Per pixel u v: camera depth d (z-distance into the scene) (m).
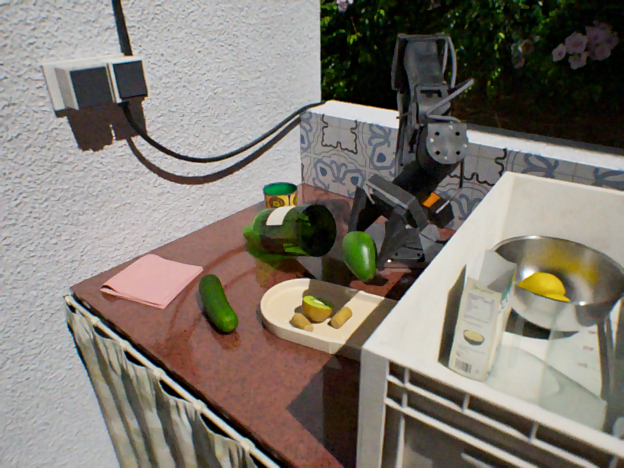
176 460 0.886
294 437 0.645
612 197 0.819
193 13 1.009
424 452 0.516
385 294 0.936
